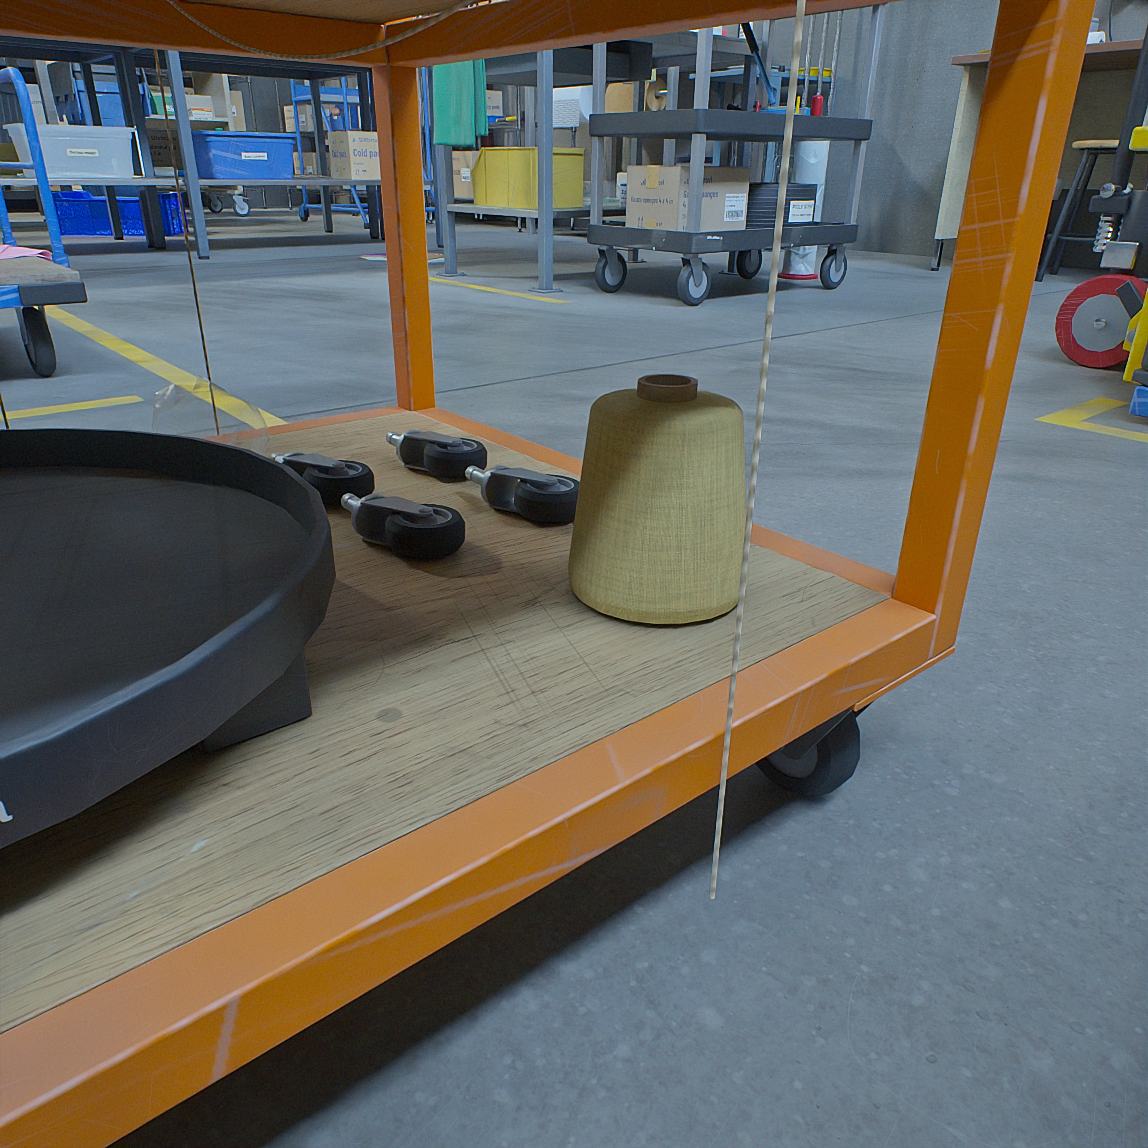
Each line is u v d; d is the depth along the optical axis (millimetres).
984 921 473
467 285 2974
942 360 451
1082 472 1182
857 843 526
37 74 4969
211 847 318
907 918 474
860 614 490
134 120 3834
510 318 2338
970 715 651
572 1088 384
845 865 509
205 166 3730
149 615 388
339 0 644
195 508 509
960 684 690
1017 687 687
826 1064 396
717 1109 377
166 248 4113
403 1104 377
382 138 799
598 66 2552
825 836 531
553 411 1451
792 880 498
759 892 489
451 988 430
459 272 3337
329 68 4269
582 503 479
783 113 2726
